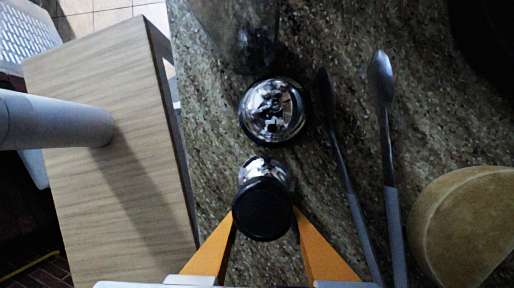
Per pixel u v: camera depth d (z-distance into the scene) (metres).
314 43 0.209
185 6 0.232
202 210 0.243
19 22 0.925
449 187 0.175
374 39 0.199
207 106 0.234
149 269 0.426
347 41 0.204
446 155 0.194
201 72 0.233
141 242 0.426
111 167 0.429
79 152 0.441
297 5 0.210
